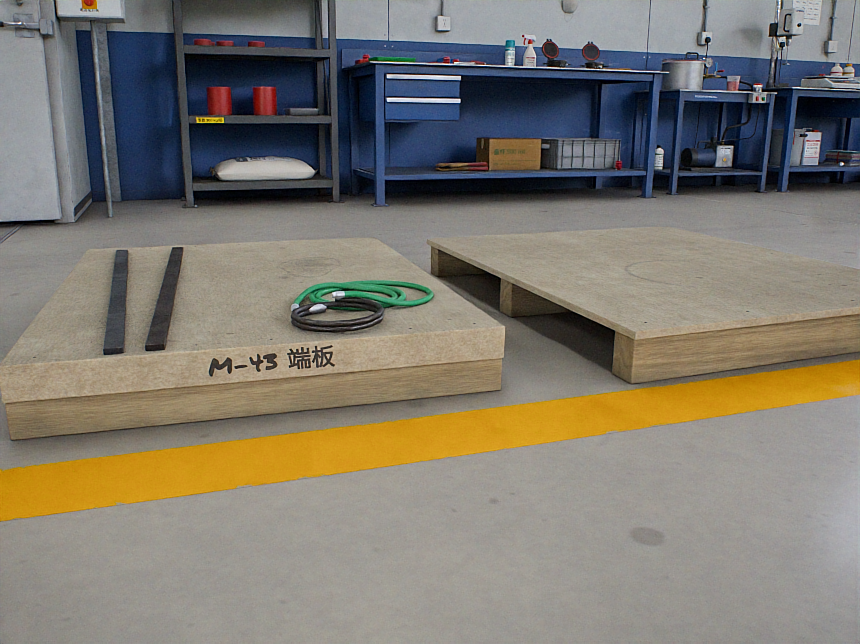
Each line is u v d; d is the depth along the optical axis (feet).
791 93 17.768
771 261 7.273
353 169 16.329
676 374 5.127
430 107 14.458
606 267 6.897
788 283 6.306
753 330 5.285
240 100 15.533
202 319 4.834
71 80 13.022
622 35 18.044
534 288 6.103
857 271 6.840
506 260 7.184
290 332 4.565
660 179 19.374
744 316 5.241
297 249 7.353
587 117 18.263
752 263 7.161
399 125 16.774
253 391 4.388
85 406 4.121
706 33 18.607
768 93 17.493
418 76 14.143
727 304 5.574
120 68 14.643
